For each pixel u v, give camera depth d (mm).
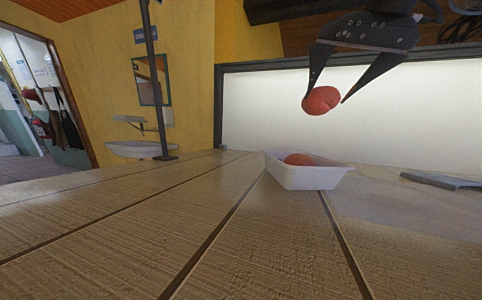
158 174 334
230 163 493
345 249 147
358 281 115
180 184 285
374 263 133
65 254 121
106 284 101
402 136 586
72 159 2193
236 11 825
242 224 175
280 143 755
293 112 681
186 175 340
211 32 896
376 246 154
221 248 138
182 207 204
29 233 141
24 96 1795
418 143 578
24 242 130
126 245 134
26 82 1859
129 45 1133
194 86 1066
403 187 358
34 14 1184
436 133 550
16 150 2746
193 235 152
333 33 197
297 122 692
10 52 1740
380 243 159
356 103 594
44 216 166
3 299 89
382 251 148
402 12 167
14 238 134
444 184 372
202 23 895
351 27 190
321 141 689
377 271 125
